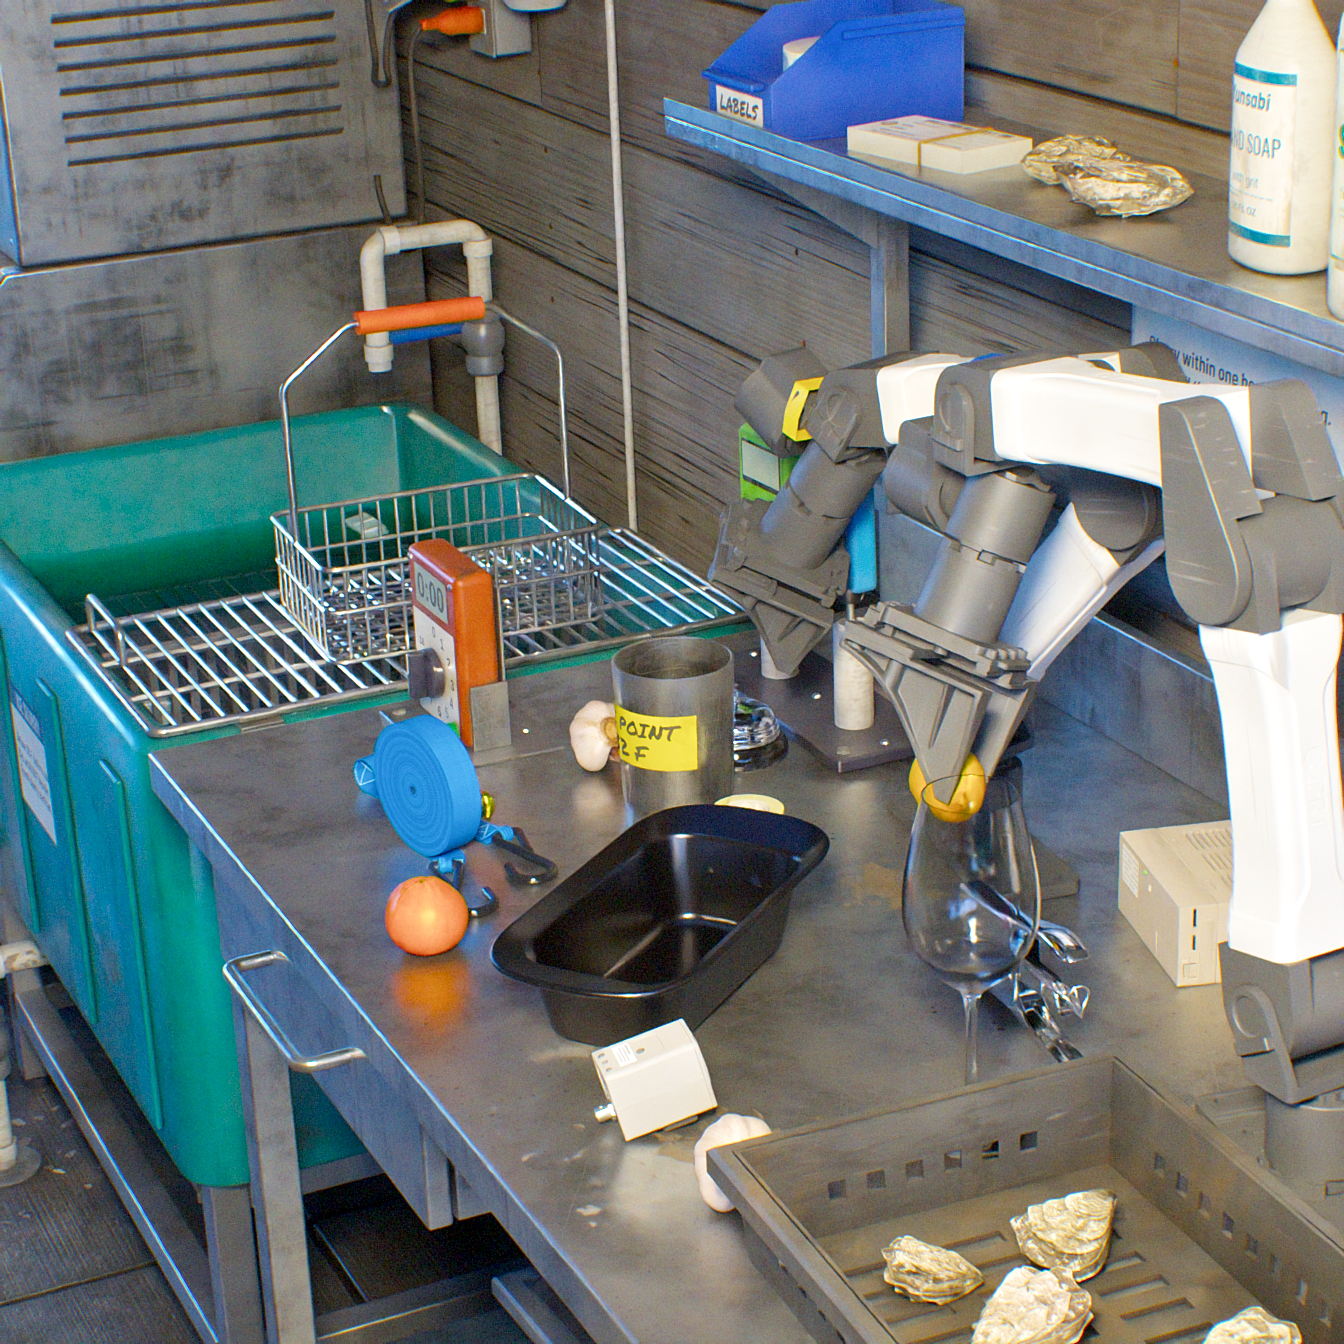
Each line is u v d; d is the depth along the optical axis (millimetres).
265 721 2577
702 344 3127
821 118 2234
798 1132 1634
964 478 1854
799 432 2131
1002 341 2555
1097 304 2404
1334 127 1636
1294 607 1630
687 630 2738
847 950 1994
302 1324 2548
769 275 2948
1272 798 1612
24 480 3360
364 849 2180
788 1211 1557
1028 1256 1590
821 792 2246
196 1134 2698
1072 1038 1865
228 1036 2659
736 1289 1612
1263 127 1754
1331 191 1649
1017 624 2014
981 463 1790
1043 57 2406
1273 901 1626
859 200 2093
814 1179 1639
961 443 1779
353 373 3622
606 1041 1867
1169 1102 1649
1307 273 1784
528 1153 1758
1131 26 2282
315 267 3555
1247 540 1570
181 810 2306
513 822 2216
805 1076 1833
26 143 3367
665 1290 1614
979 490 1811
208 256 3492
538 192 3468
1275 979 1630
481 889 2107
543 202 3459
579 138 3323
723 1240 1659
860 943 2003
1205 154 2226
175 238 3480
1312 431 1604
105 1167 3205
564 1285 1658
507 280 3616
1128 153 2145
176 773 2332
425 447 3471
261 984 2294
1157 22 2249
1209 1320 1559
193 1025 2651
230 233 3507
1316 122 1742
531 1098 1820
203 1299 2905
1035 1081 1679
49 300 3427
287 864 2161
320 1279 3175
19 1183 3389
